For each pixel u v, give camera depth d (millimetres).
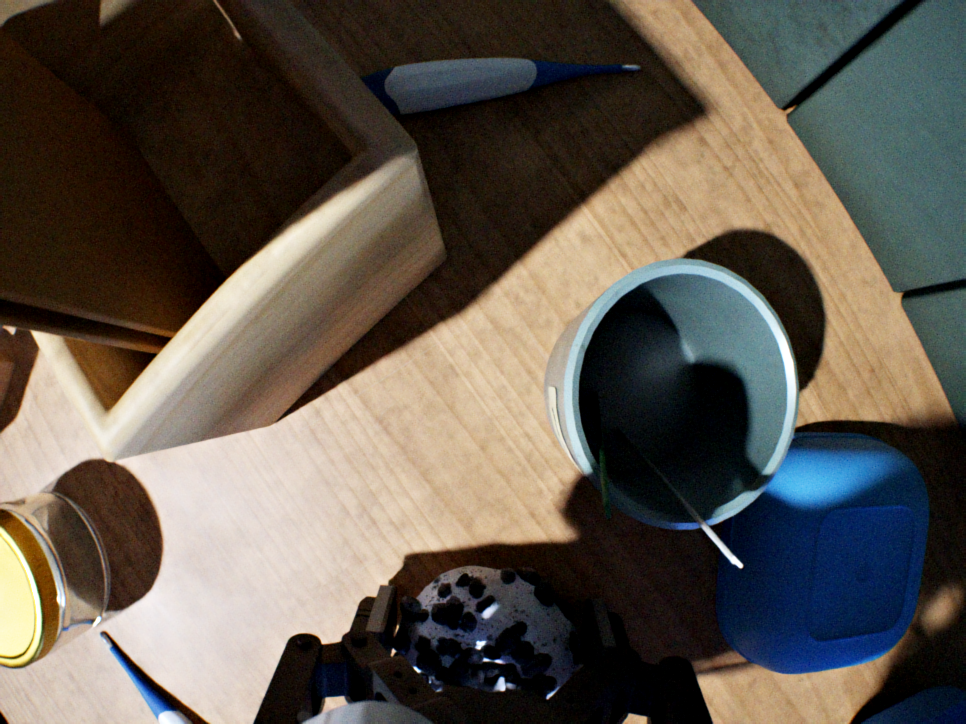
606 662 211
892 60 173
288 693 181
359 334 253
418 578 265
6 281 81
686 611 266
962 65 144
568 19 261
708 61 262
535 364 264
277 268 134
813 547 222
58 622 216
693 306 218
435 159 262
